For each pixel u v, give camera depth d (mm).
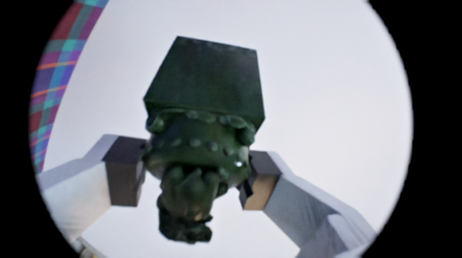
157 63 313
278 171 55
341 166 323
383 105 268
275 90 295
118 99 355
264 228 417
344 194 344
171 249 525
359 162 313
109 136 52
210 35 281
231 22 268
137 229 517
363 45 243
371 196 335
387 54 238
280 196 54
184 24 281
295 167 341
